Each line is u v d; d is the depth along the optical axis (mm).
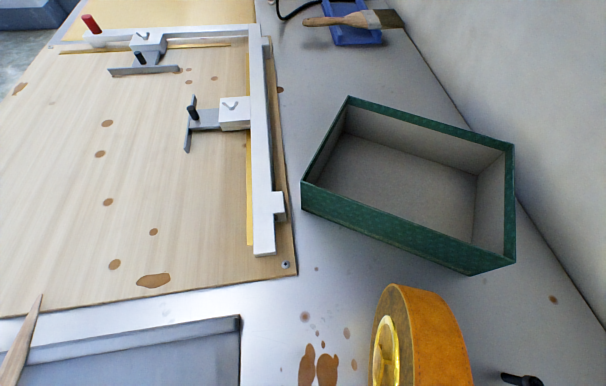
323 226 301
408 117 313
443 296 263
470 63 391
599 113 240
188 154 339
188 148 334
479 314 255
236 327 228
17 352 205
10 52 1846
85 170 320
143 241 273
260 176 290
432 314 155
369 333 243
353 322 247
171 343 230
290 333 241
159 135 356
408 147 354
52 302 238
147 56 432
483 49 364
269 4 607
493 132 363
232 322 225
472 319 252
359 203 239
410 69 482
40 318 241
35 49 1876
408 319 153
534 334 247
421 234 239
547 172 294
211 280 253
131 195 303
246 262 264
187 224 285
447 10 428
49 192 301
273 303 254
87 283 248
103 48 464
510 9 316
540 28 283
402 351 153
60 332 235
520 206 325
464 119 418
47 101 386
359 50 513
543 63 285
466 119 414
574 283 279
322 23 508
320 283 266
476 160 325
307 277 269
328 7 564
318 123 395
